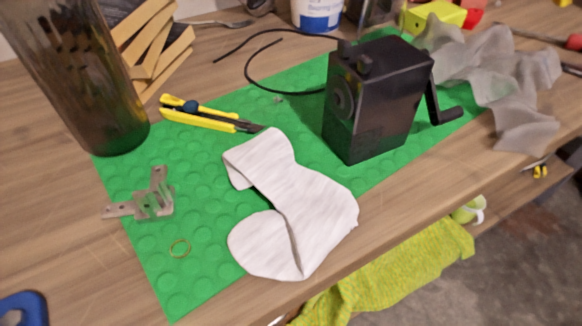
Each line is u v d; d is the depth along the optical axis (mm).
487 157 406
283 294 295
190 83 517
